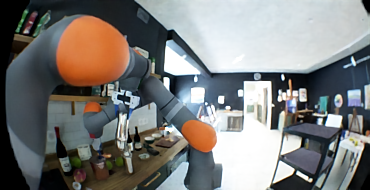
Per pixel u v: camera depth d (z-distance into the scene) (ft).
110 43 0.424
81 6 1.528
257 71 15.717
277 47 7.519
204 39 7.728
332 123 3.321
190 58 9.617
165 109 2.029
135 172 1.880
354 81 3.265
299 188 2.470
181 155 3.857
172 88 19.192
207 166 1.969
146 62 1.487
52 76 0.291
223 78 17.549
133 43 4.012
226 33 6.735
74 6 1.298
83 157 1.658
